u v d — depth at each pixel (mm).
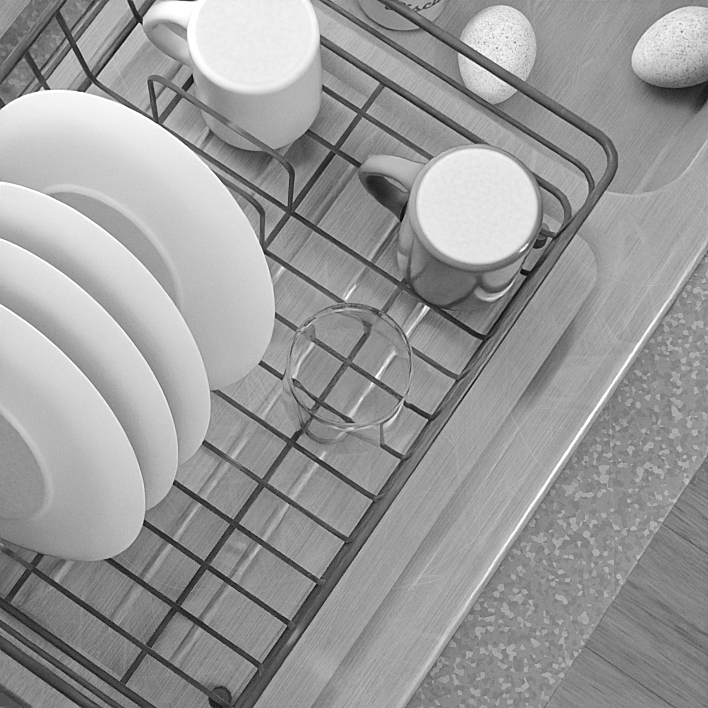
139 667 855
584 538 871
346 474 880
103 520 751
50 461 729
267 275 742
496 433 886
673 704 1741
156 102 923
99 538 767
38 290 703
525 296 773
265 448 882
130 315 716
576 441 879
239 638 860
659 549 1777
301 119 867
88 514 750
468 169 792
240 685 854
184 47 885
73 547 783
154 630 860
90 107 725
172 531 869
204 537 871
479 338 869
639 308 896
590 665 1748
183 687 854
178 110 923
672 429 885
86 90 899
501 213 788
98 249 706
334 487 878
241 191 808
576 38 1114
